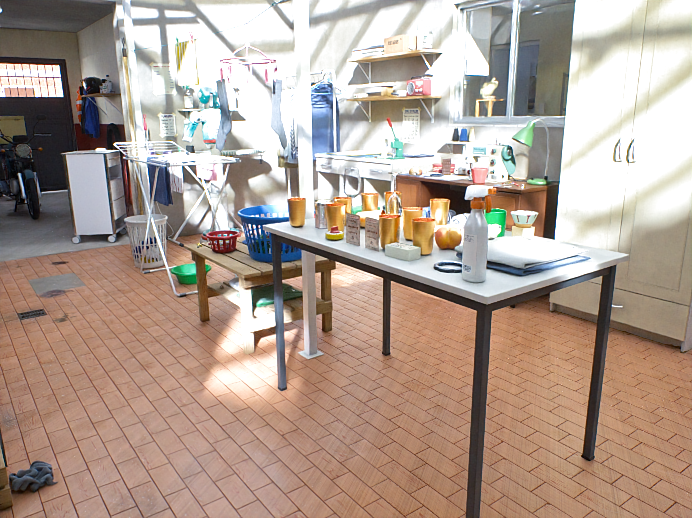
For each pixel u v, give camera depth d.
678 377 2.593
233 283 3.322
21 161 6.757
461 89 4.344
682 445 2.069
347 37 5.255
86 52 8.529
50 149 9.050
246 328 2.861
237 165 5.941
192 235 5.773
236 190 5.991
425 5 4.403
